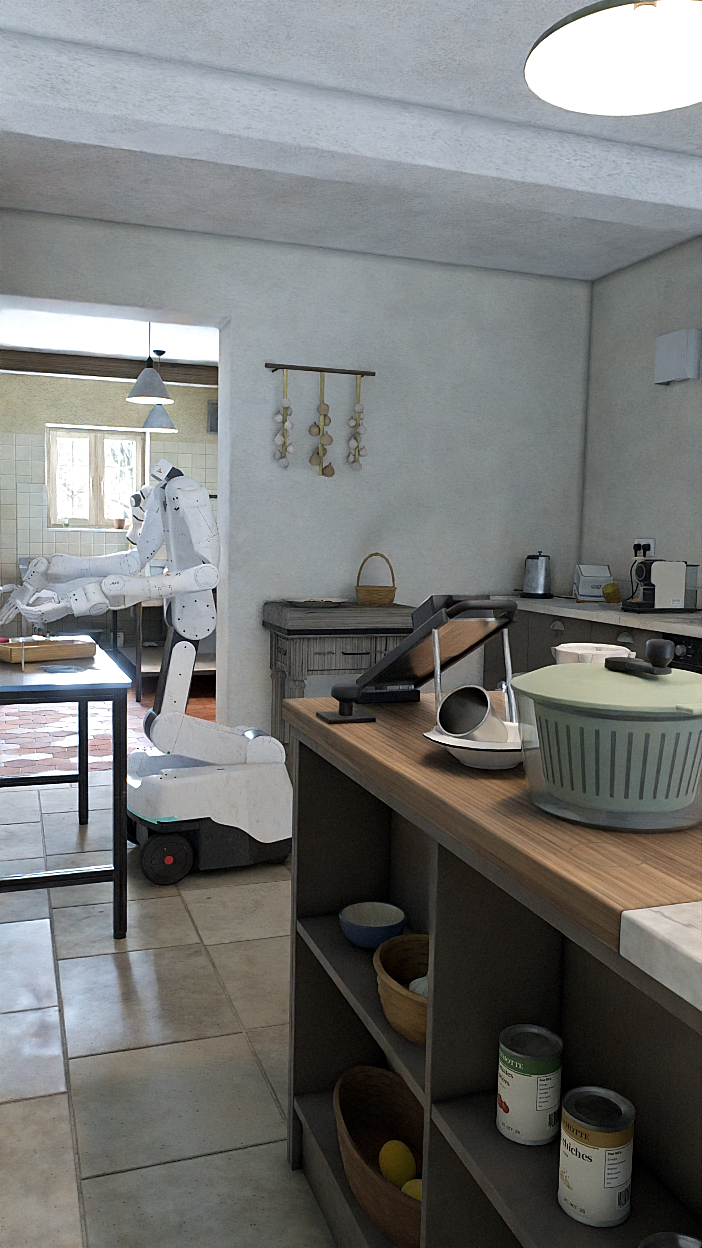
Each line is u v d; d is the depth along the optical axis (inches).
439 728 52.48
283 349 184.71
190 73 113.79
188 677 135.97
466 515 200.76
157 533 143.71
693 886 33.80
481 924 48.11
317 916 71.23
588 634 167.66
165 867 129.64
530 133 128.91
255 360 183.12
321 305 186.37
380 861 72.52
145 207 164.24
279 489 187.01
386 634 176.94
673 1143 41.72
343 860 71.50
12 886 108.35
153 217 169.38
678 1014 29.23
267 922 118.82
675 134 130.42
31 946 110.64
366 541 193.96
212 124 115.17
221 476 190.48
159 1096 81.73
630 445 193.14
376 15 102.20
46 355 301.47
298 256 183.99
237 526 184.95
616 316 197.13
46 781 154.03
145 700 273.45
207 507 126.20
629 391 193.26
